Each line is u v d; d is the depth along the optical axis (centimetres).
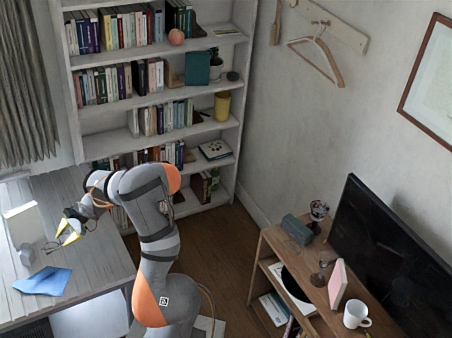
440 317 165.0
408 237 169.5
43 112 231.4
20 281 185.8
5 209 214.6
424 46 162.2
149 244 154.5
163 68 258.4
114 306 238.1
